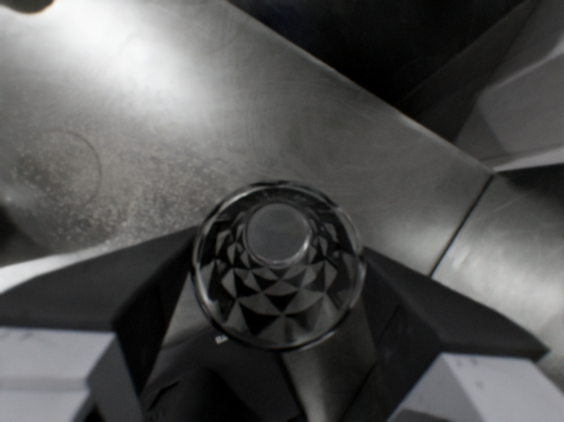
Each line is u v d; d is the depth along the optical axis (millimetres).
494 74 344
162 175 189
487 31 176
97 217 189
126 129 188
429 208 195
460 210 195
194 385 165
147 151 188
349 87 190
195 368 183
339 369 198
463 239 185
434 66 225
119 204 189
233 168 190
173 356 182
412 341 59
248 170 190
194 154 189
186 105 188
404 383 60
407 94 278
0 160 186
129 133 188
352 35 245
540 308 119
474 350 50
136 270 59
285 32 298
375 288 81
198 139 189
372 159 192
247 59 188
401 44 223
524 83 276
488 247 162
